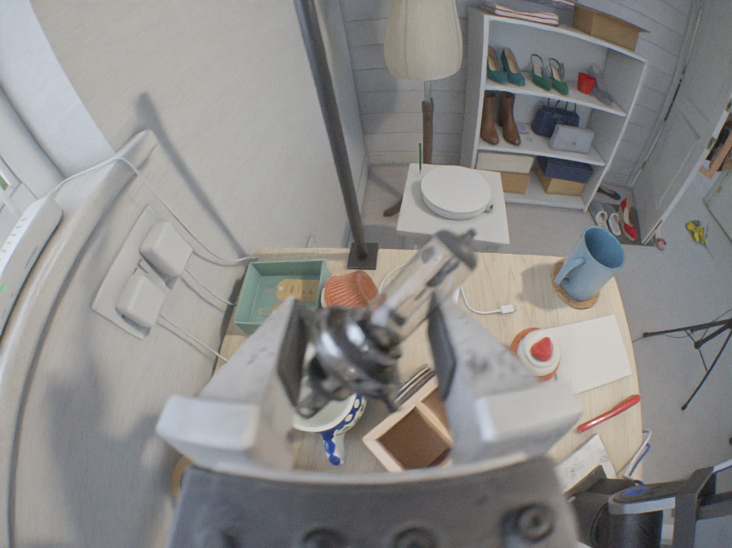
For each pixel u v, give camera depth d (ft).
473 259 0.261
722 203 3.209
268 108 1.798
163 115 0.922
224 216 1.477
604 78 2.850
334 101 0.815
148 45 0.709
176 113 0.994
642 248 3.764
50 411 0.460
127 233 0.847
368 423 1.100
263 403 0.204
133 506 0.668
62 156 0.717
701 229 3.373
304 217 2.664
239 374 0.227
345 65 3.726
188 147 1.121
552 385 0.173
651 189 3.608
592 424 0.853
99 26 0.453
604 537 0.386
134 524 0.629
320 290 1.333
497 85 3.054
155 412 0.942
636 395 0.845
